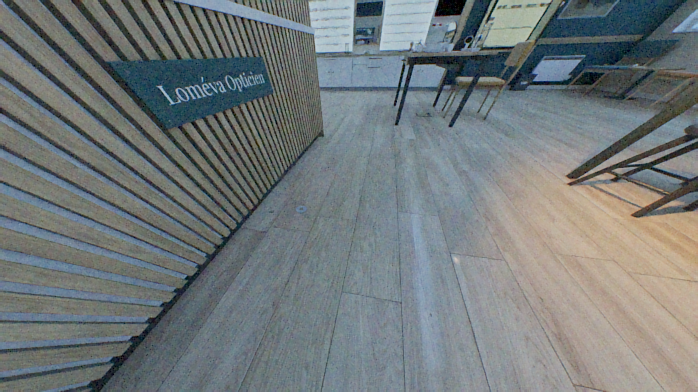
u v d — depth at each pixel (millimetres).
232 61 596
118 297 428
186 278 636
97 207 354
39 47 268
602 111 2275
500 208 936
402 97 1782
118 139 383
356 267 697
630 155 1351
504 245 759
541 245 755
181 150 506
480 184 1107
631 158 870
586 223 842
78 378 369
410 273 673
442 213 917
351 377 461
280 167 1045
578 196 996
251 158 782
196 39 485
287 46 906
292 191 1096
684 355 478
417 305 587
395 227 851
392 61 3416
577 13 2795
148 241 451
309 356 495
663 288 610
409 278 658
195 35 478
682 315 548
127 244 411
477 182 1125
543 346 499
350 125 2077
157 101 415
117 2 335
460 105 1750
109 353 412
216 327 553
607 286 620
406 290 625
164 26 410
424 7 2984
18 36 252
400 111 1896
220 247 769
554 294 604
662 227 814
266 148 880
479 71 1514
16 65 254
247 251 766
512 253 728
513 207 939
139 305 456
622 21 2784
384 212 933
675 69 2324
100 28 325
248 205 816
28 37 259
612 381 444
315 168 1311
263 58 749
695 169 1180
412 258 722
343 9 3167
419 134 1798
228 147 648
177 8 439
